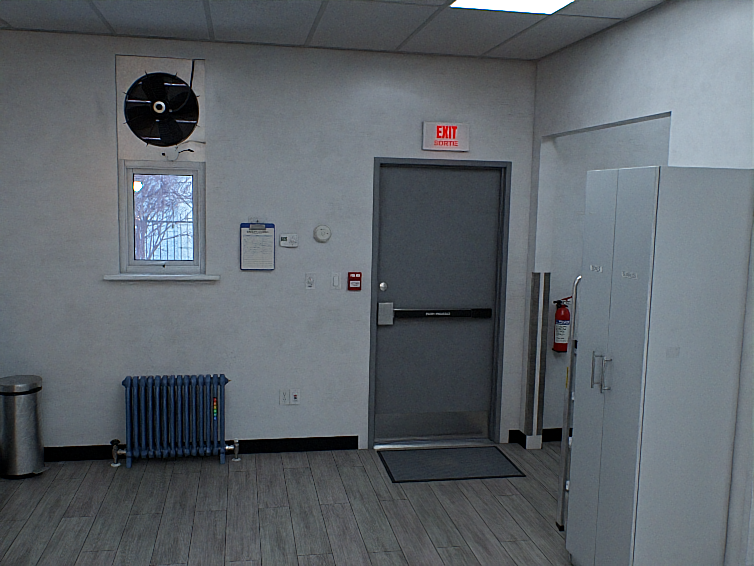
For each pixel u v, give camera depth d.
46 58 4.660
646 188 2.991
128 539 3.876
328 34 4.529
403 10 3.910
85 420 4.978
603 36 4.275
